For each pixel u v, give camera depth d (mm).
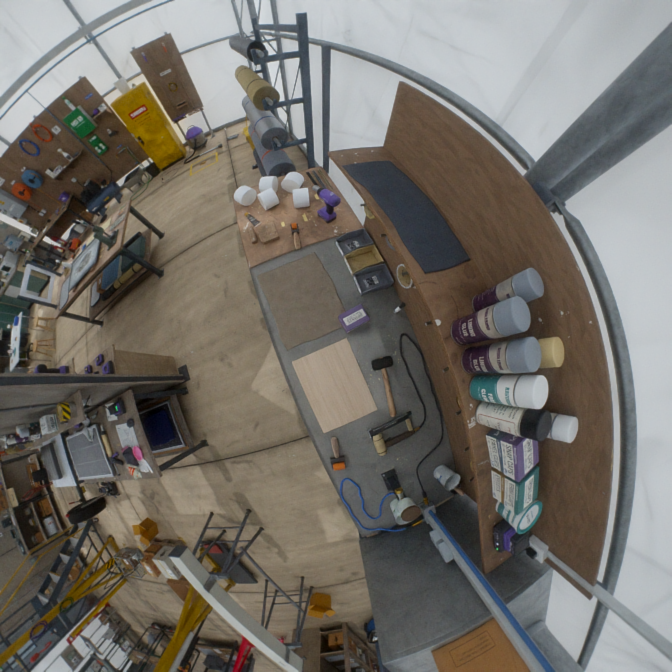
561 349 232
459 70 241
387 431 1007
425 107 268
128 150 1635
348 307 1083
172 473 1742
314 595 1458
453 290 455
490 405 376
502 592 242
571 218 232
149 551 1228
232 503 1727
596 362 174
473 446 406
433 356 946
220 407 1874
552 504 260
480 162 264
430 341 928
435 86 309
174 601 1268
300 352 1052
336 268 1109
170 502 1672
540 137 213
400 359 1053
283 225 1144
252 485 1771
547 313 282
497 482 363
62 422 518
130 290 2033
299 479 1795
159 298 2012
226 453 1813
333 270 1108
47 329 1818
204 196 2216
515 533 289
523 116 211
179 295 2016
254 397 1895
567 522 196
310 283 1096
